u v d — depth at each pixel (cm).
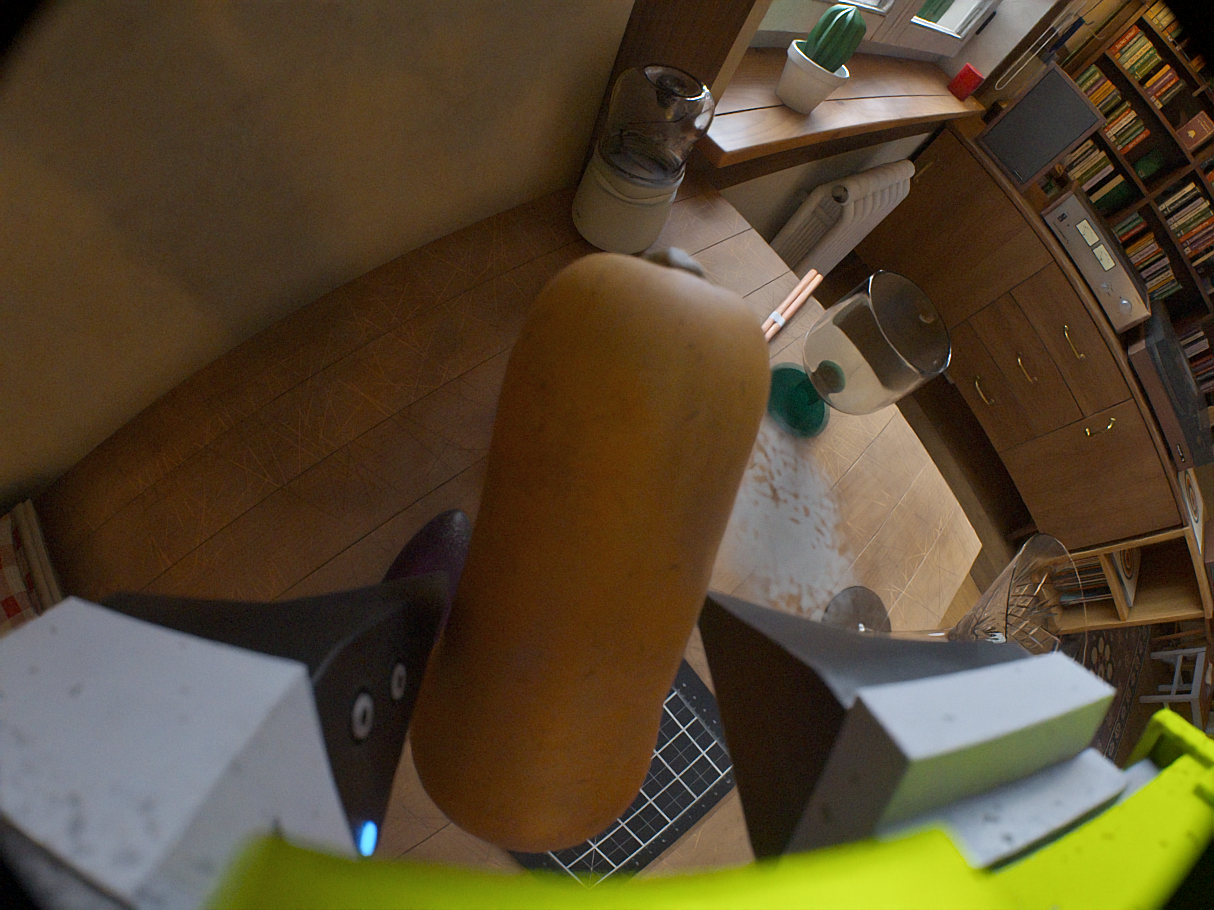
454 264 37.2
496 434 8.2
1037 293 102.6
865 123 55.6
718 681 8.4
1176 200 102.2
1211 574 79.5
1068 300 95.1
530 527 7.4
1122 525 104.7
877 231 136.8
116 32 8.8
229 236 22.7
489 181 35.3
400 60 20.5
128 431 26.4
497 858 25.1
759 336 7.8
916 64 81.0
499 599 7.8
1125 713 156.6
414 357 34.0
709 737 30.7
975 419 171.3
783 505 37.9
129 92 11.4
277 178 22.0
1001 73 84.7
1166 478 86.0
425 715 8.7
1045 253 94.5
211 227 21.2
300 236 27.1
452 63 22.9
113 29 8.6
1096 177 131.2
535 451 7.3
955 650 5.4
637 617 7.6
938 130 104.4
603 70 30.6
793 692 5.6
